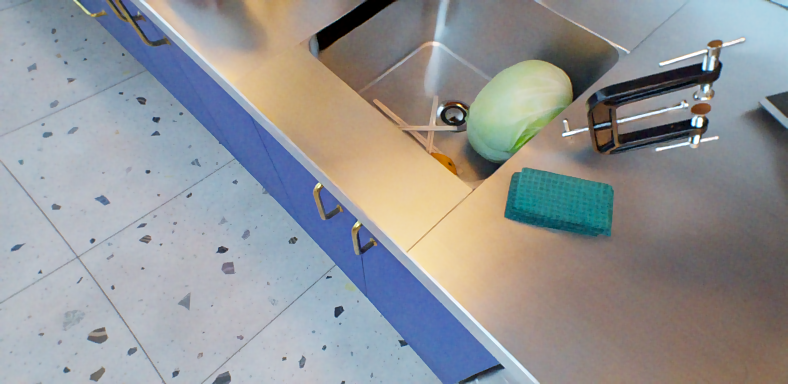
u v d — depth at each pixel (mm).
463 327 642
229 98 877
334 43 704
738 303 462
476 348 661
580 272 474
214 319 1326
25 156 1609
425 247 487
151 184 1556
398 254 506
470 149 782
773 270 479
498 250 485
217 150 1629
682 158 545
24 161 1600
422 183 528
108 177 1570
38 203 1521
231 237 1455
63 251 1439
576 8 677
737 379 429
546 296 461
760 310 459
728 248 490
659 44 637
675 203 515
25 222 1488
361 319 1321
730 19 654
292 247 1436
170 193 1539
